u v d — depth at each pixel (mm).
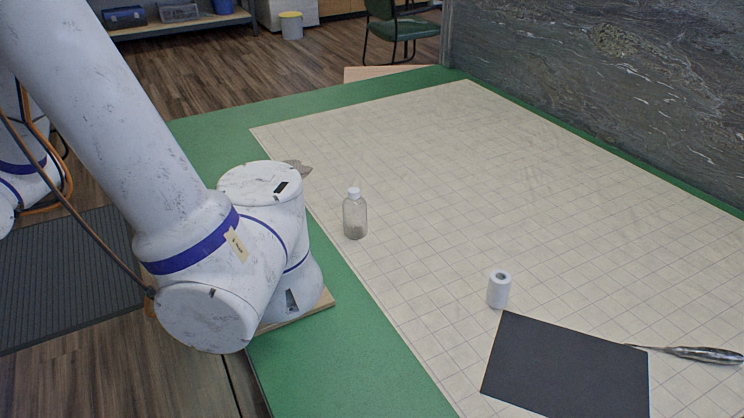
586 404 844
